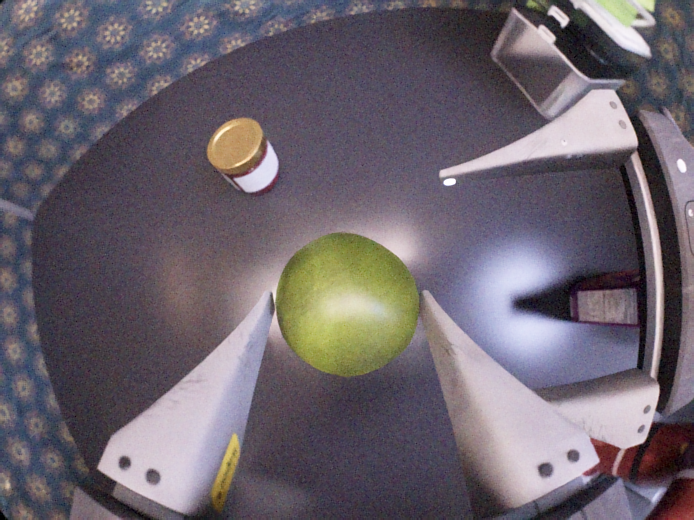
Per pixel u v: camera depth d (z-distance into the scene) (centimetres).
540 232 35.7
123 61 28.3
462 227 35.9
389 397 32.4
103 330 33.6
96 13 13.8
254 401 32.4
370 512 28.9
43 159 29.9
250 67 41.4
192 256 35.6
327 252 10.7
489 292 34.4
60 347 32.6
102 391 31.6
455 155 37.7
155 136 39.4
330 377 33.0
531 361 32.6
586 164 7.9
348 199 36.6
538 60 31.4
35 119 20.0
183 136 39.0
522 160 8.6
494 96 39.9
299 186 37.0
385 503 29.2
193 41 35.1
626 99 34.4
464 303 34.3
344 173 37.2
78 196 38.2
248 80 40.7
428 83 40.1
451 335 8.8
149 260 35.6
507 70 40.7
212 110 39.8
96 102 31.7
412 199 36.5
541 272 34.7
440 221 36.0
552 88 32.8
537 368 32.4
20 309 28.1
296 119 38.8
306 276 10.3
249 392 8.0
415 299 11.1
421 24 43.6
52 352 32.2
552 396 7.7
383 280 10.1
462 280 34.7
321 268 10.2
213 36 36.6
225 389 6.4
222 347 8.0
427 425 31.6
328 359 10.0
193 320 34.1
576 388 7.4
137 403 31.6
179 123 39.6
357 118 38.7
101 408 30.9
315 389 32.7
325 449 31.2
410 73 40.5
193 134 39.0
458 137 38.2
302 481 30.1
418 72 40.6
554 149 7.7
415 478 30.0
